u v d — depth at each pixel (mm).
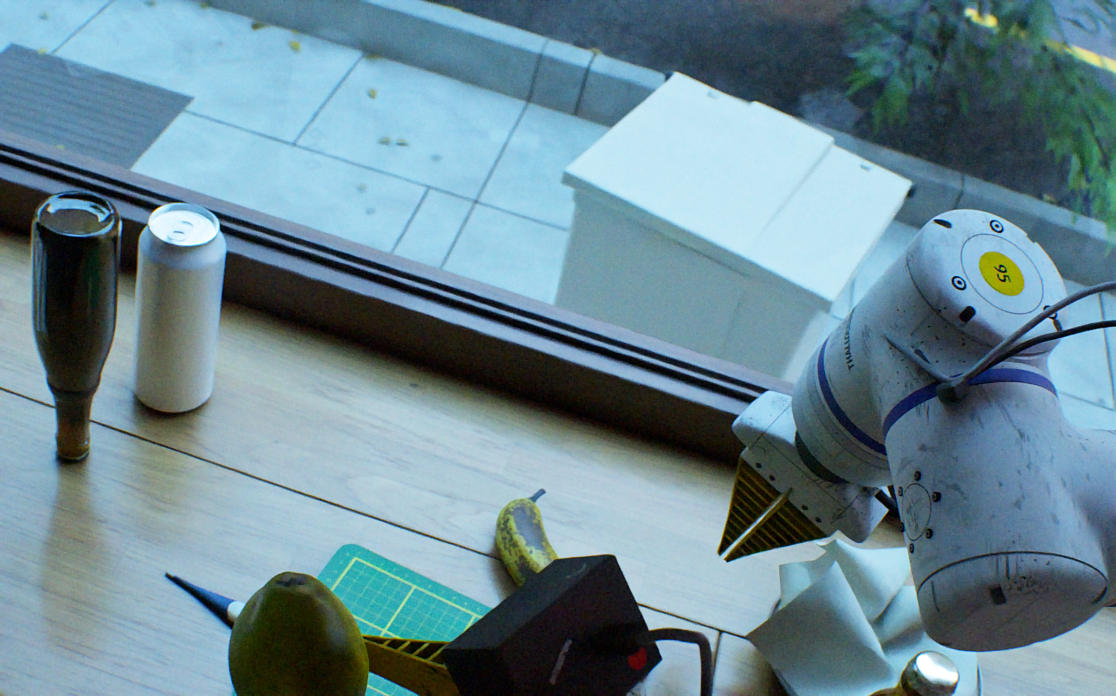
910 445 757
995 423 732
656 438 1256
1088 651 1172
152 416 1142
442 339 1243
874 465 858
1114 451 743
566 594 493
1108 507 722
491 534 1129
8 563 999
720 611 1120
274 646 597
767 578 1159
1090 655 1169
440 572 1088
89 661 954
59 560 1013
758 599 1139
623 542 1154
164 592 1014
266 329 1252
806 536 981
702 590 1133
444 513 1135
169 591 1016
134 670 958
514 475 1185
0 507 1036
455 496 1152
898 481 767
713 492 1222
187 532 1061
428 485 1154
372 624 1033
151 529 1055
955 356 757
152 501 1076
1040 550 693
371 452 1168
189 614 1005
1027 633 739
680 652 1080
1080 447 739
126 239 1255
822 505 940
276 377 1209
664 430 1249
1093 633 1190
